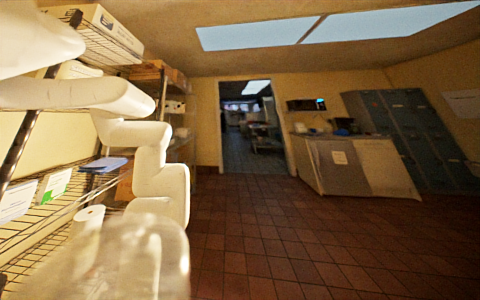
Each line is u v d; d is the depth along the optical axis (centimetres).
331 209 153.0
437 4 114.6
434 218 138.0
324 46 185.8
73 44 15.6
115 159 80.8
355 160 184.2
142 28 141.7
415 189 168.8
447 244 110.8
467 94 175.0
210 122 287.5
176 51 193.9
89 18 62.9
